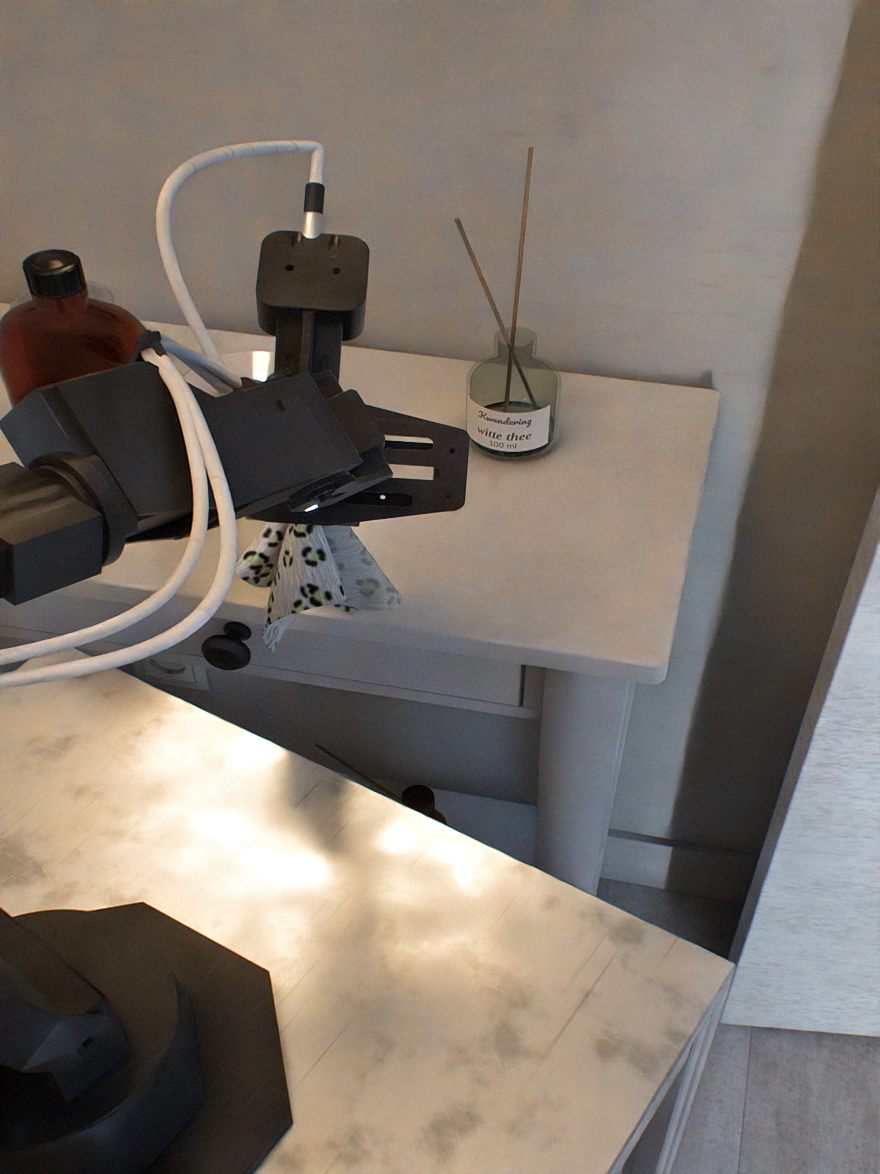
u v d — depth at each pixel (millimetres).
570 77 920
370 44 932
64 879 785
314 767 843
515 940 755
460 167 986
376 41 930
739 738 1412
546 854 1097
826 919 1319
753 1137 1426
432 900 774
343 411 580
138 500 471
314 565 754
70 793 830
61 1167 615
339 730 1556
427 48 926
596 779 1001
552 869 1113
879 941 1341
